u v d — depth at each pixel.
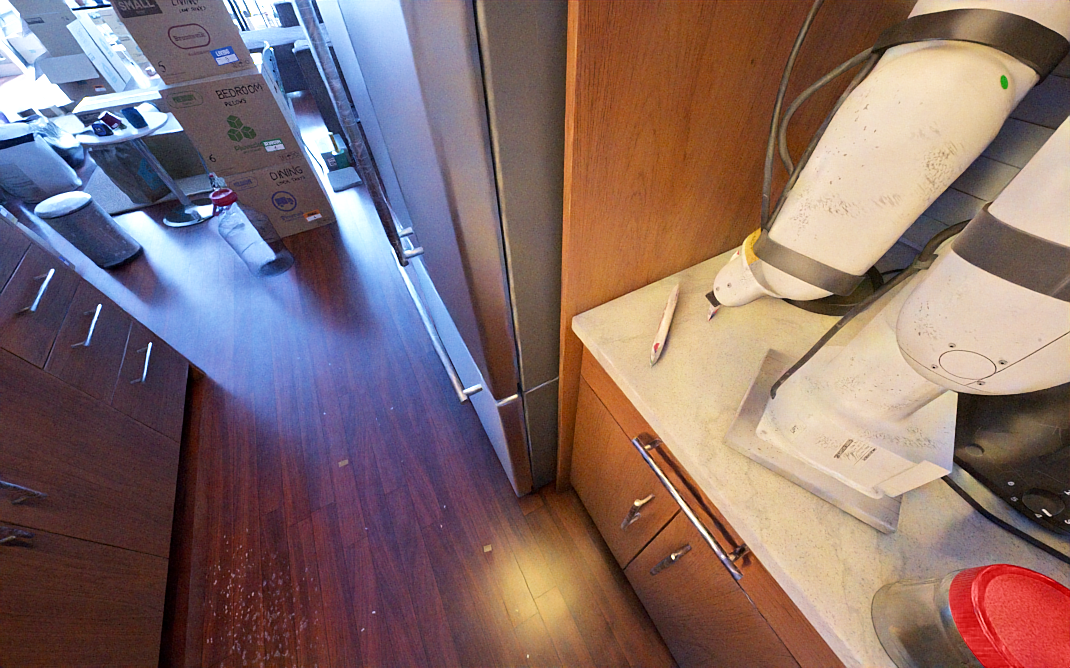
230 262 2.253
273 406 1.587
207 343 1.835
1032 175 0.161
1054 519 0.366
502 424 0.816
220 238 2.424
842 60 0.492
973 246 0.182
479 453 1.417
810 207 0.264
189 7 1.664
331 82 0.562
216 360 1.763
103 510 1.004
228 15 1.743
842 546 0.379
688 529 0.585
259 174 2.120
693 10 0.352
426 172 0.445
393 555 1.207
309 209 2.364
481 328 0.567
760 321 0.577
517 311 0.577
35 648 0.756
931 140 0.207
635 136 0.419
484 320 0.556
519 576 1.156
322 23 4.337
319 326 1.880
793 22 0.415
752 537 0.394
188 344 1.836
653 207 0.515
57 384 1.027
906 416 0.355
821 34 0.445
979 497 0.404
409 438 1.468
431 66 0.311
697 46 0.379
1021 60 0.197
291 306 1.983
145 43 1.656
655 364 0.533
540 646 1.046
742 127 0.490
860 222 0.248
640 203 0.497
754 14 0.385
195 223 2.537
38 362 1.002
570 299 0.569
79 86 4.296
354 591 1.148
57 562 0.854
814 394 0.389
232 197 1.857
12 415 0.891
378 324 1.873
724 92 0.436
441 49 0.306
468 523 1.260
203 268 2.225
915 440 0.353
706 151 0.489
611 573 1.152
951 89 0.197
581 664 1.019
